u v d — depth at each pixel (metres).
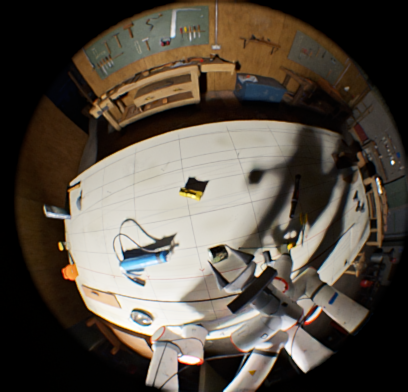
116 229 0.493
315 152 0.598
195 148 0.584
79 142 1.394
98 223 0.495
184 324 0.380
